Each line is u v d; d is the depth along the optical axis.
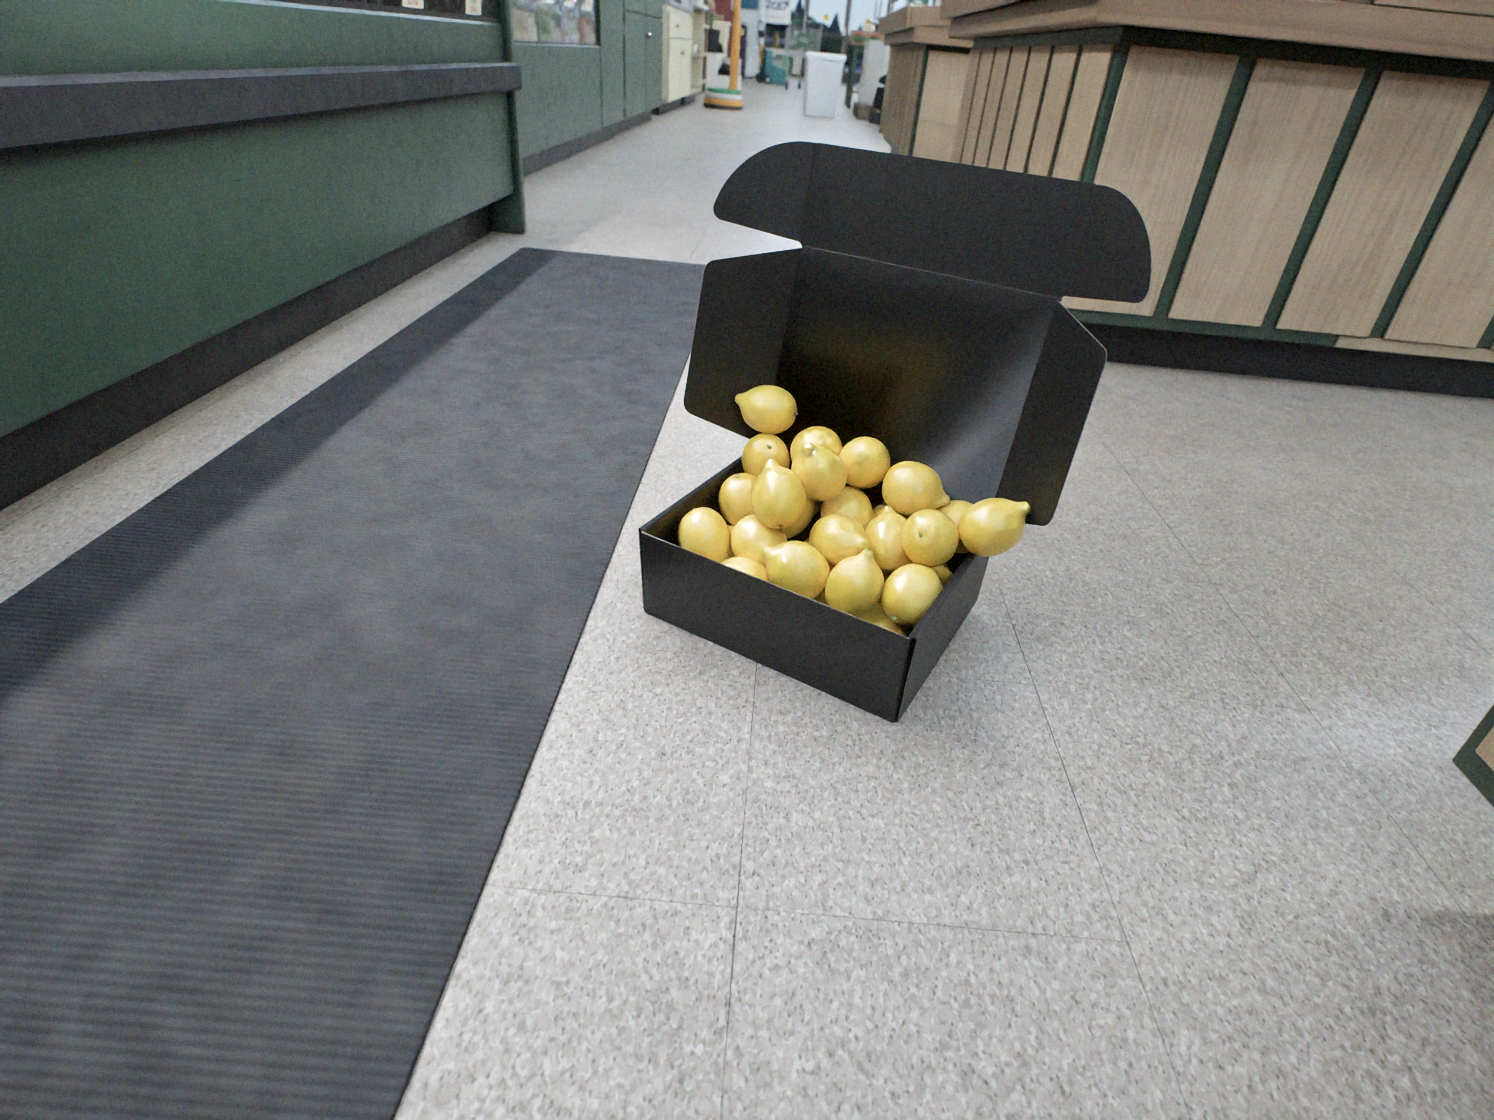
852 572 0.830
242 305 1.297
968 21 2.660
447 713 0.772
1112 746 0.819
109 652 0.803
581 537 1.061
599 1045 0.535
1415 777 0.819
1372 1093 0.552
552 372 1.560
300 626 0.861
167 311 1.140
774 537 0.901
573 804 0.700
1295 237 1.727
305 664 0.812
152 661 0.797
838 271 0.948
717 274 0.942
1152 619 1.021
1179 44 1.561
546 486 1.171
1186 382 1.867
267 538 0.996
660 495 1.188
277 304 1.392
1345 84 1.579
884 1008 0.573
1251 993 0.606
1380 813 0.772
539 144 3.541
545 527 1.074
